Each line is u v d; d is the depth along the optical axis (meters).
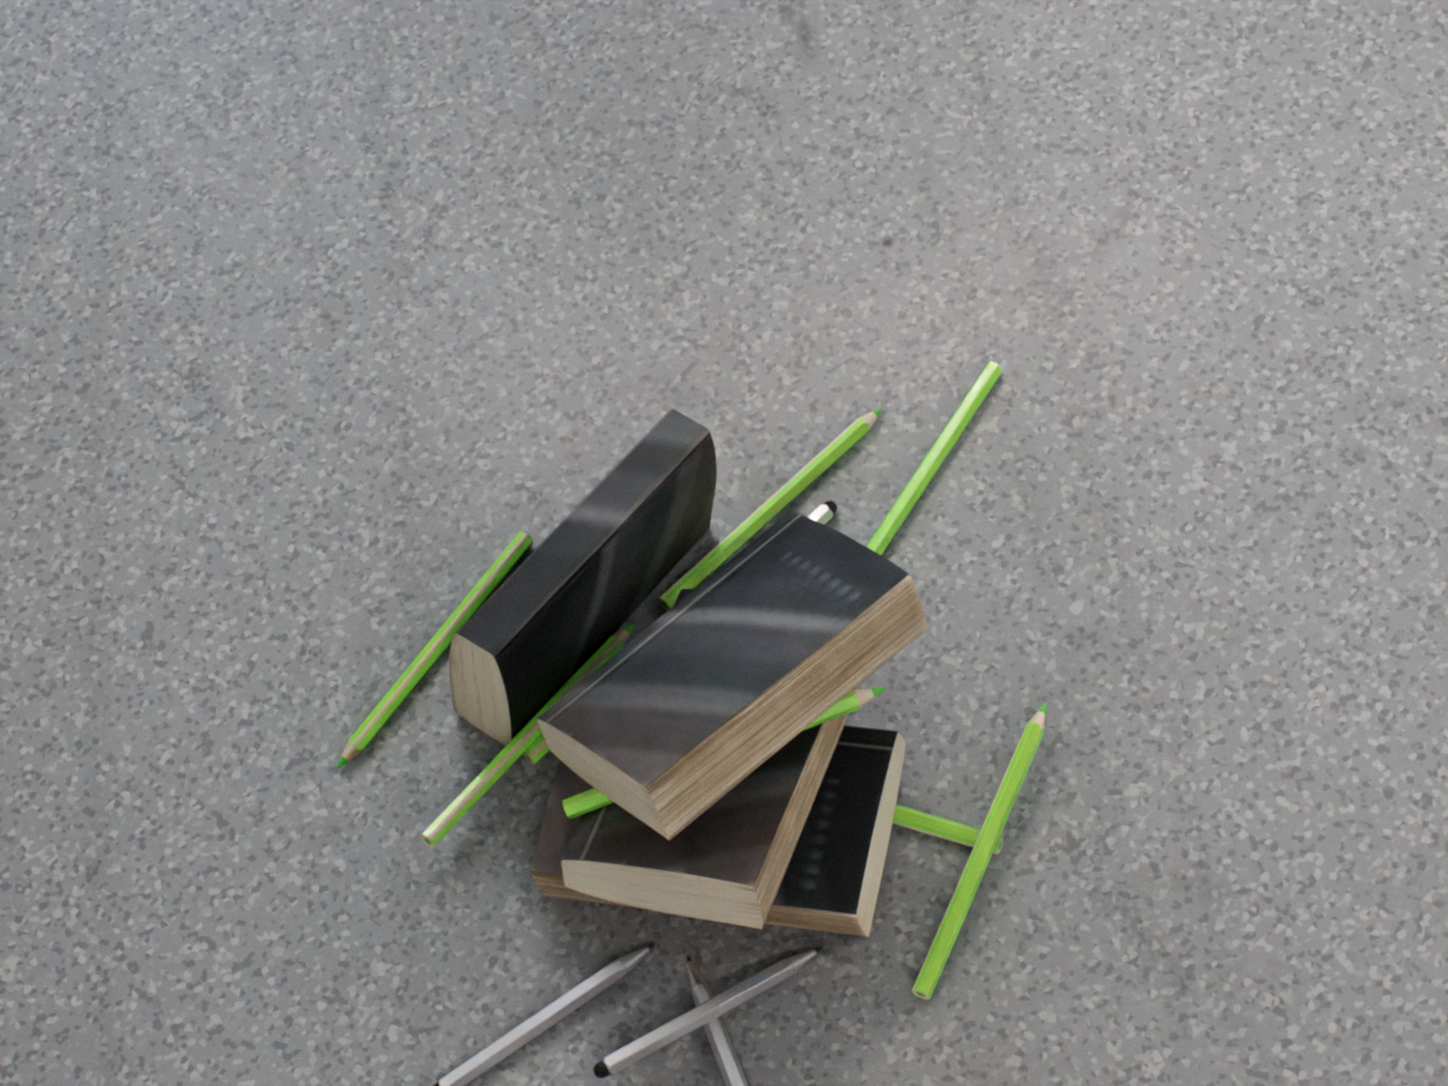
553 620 1.850
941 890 1.832
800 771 1.773
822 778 1.818
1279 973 1.778
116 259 2.154
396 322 2.096
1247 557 1.921
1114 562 1.931
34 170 2.206
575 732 1.768
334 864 1.891
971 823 1.852
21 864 1.918
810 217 2.097
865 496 1.979
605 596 1.889
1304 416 1.968
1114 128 2.104
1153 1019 1.774
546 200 2.133
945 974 1.804
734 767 1.743
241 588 2.002
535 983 1.834
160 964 1.871
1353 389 1.974
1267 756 1.850
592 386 2.049
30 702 1.978
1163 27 2.144
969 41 2.159
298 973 1.856
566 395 2.047
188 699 1.964
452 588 1.982
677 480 1.882
